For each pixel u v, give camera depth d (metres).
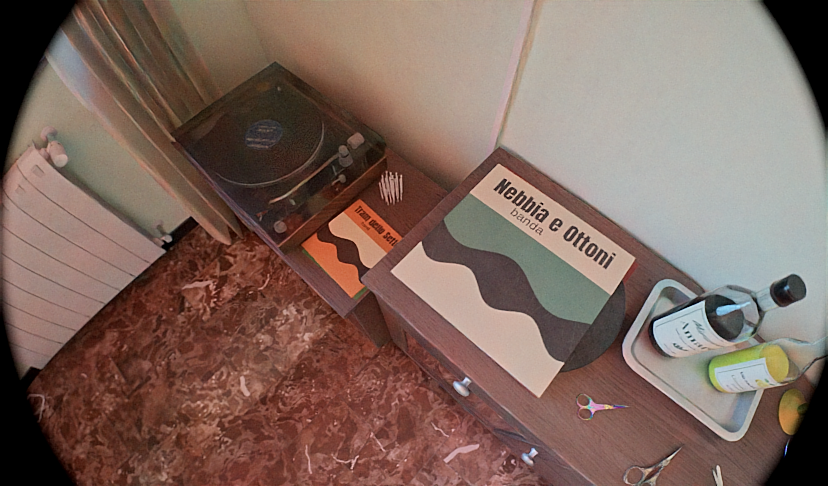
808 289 0.478
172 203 1.448
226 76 1.279
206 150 0.875
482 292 0.621
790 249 0.468
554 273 0.635
